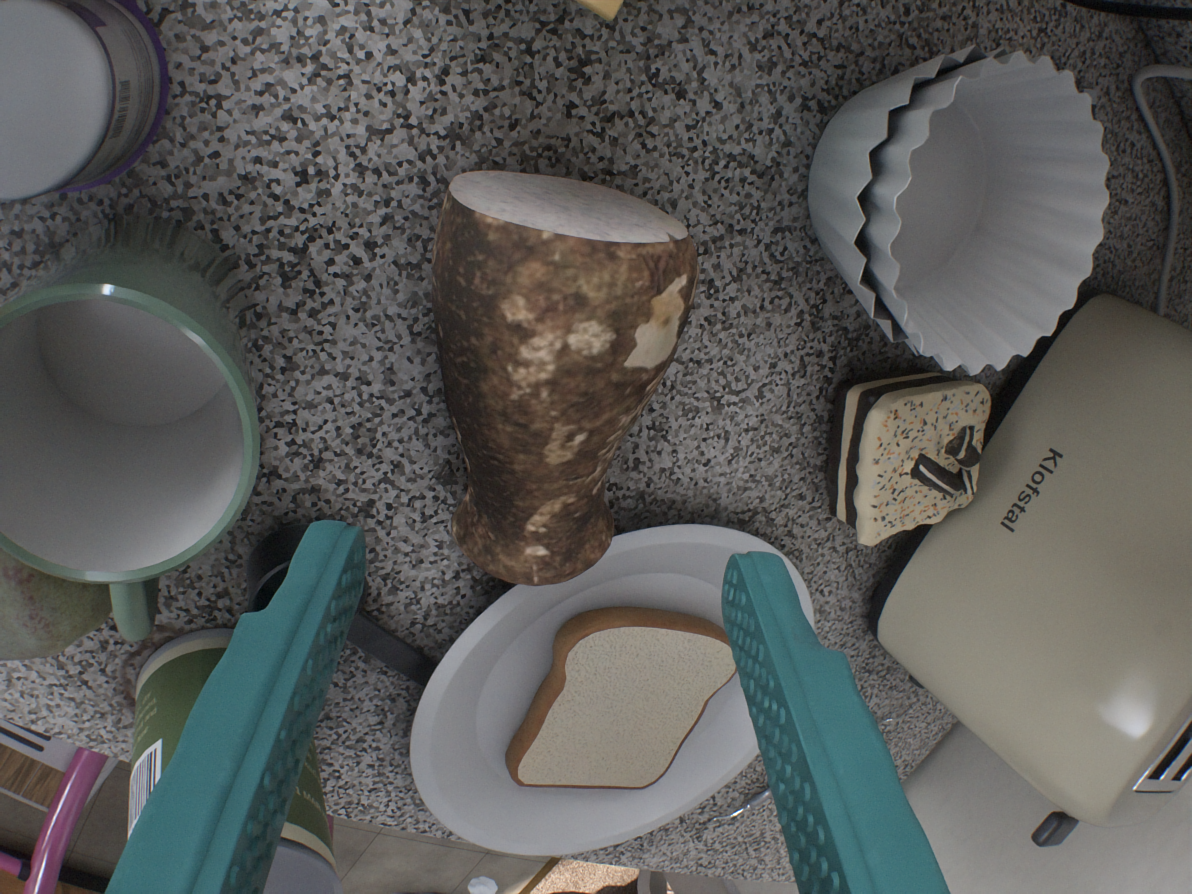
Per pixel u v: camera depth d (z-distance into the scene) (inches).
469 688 14.79
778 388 14.77
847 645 19.12
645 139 11.77
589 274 8.79
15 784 43.17
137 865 3.31
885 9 12.17
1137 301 18.05
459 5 9.98
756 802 20.33
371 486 12.61
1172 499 13.06
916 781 24.99
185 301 7.29
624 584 15.38
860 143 11.10
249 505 11.97
